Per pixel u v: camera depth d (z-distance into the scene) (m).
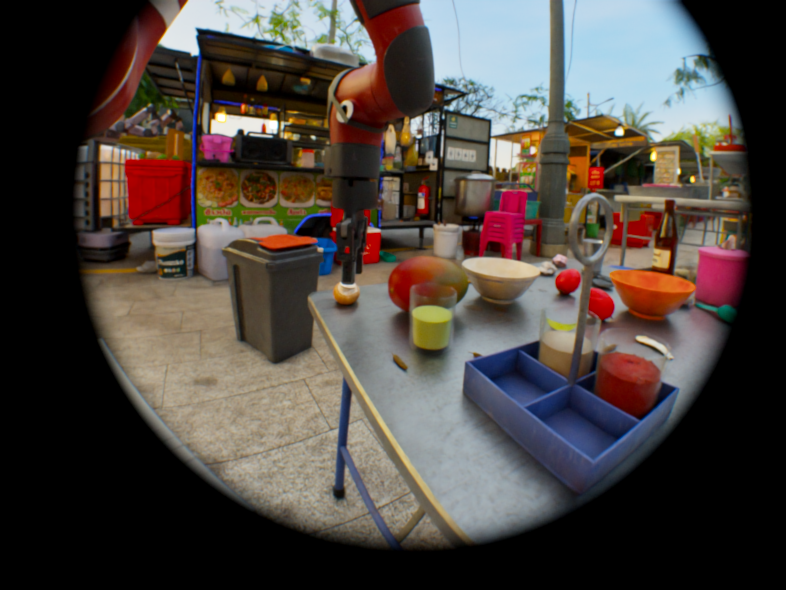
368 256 2.859
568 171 5.922
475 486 0.190
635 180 8.298
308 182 2.838
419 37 0.343
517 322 0.486
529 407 0.242
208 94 3.203
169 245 1.982
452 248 3.269
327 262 2.437
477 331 0.450
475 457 0.218
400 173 3.789
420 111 0.399
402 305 0.472
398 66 0.348
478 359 0.310
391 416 0.264
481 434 0.244
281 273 1.125
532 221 3.409
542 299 0.600
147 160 2.189
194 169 2.316
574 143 5.818
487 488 0.188
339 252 0.444
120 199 3.199
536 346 0.351
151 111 2.172
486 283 0.547
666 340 0.406
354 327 0.447
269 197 2.661
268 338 1.150
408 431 0.246
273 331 1.132
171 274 2.007
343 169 0.458
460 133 3.780
